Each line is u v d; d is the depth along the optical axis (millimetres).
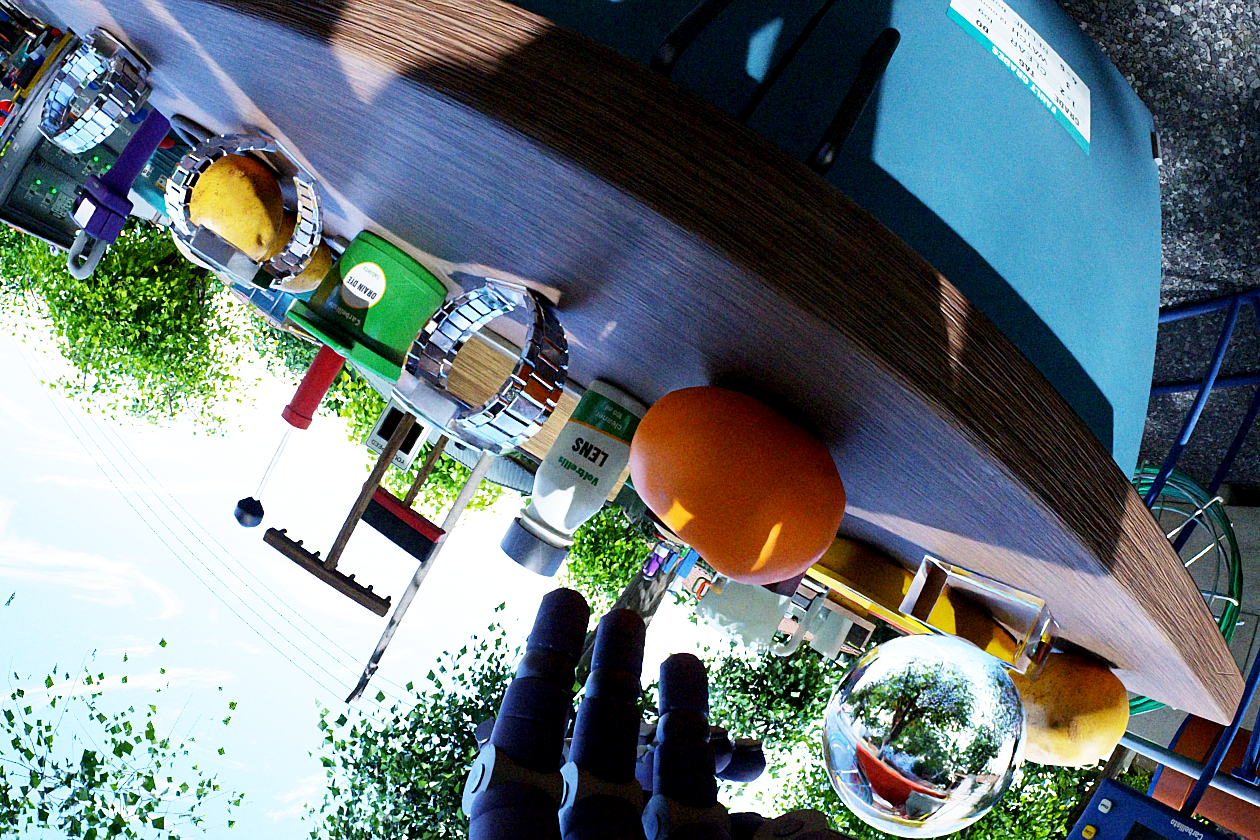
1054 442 89
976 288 252
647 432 131
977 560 157
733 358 121
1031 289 261
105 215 486
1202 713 133
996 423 86
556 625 112
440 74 72
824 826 81
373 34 70
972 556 156
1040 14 308
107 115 116
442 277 242
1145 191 312
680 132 78
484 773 80
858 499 181
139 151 501
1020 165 270
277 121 128
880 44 210
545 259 129
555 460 248
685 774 101
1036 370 89
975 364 85
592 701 111
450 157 96
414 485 1149
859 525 231
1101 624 127
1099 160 296
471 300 191
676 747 107
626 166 76
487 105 73
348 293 221
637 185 76
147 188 1546
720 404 122
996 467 86
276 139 149
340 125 107
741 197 79
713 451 114
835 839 73
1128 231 295
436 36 72
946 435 87
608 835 76
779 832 85
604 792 91
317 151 140
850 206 83
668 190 77
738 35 238
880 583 262
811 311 81
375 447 4444
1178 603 100
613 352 189
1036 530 98
